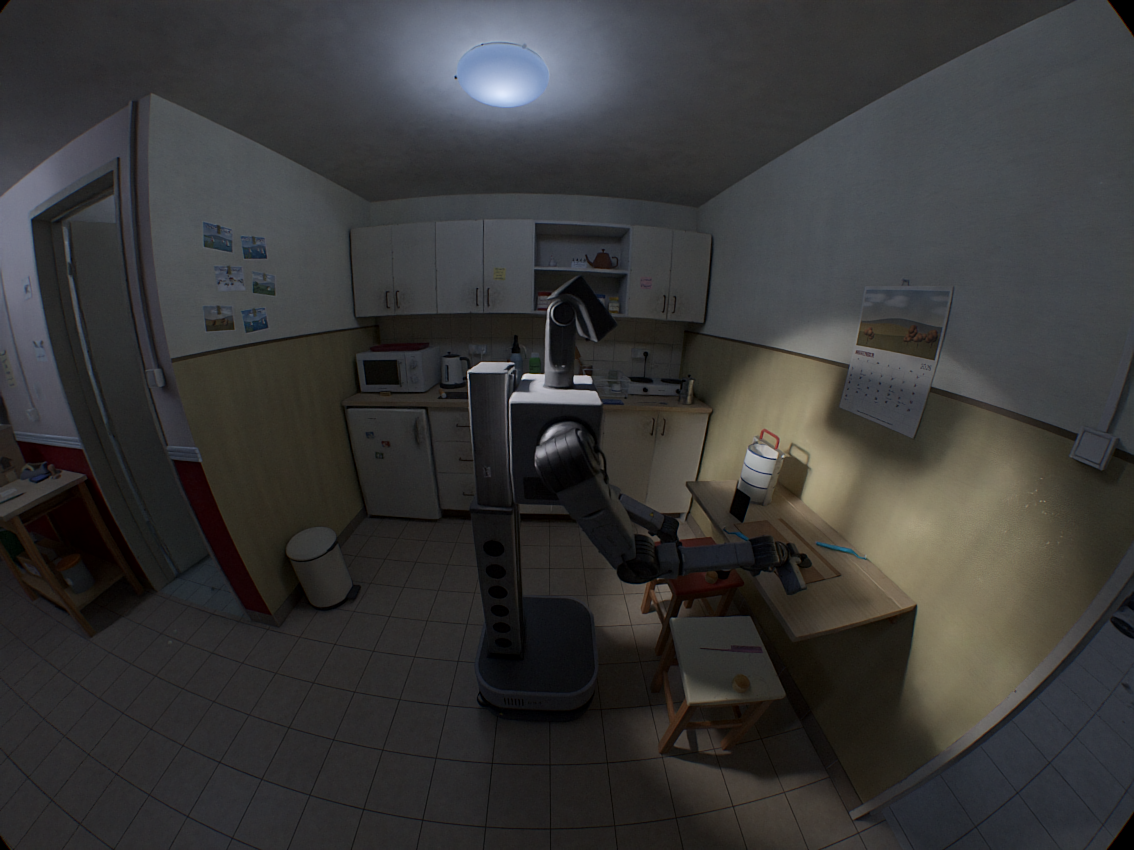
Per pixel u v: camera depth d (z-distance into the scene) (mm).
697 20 525
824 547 868
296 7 407
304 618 1288
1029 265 352
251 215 1014
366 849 540
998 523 436
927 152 517
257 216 1046
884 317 759
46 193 485
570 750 899
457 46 653
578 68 765
